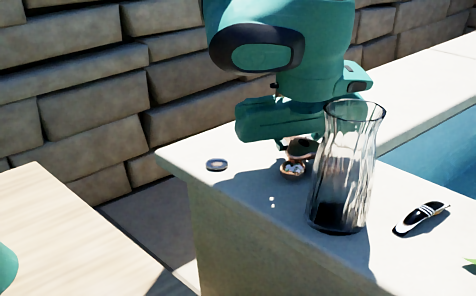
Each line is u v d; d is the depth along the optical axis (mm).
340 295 653
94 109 1253
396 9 1969
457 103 962
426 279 535
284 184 712
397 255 571
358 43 1894
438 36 2292
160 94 1382
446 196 675
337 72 612
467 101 988
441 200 649
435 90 1016
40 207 718
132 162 1449
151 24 1236
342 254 575
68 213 703
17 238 655
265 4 547
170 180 1562
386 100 975
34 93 1117
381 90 1022
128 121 1350
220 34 548
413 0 2004
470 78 1074
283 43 543
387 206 658
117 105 1294
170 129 1466
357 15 1787
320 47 565
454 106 956
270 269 768
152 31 1253
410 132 875
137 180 1490
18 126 1134
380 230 613
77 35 1120
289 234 620
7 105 1097
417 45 2201
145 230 1338
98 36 1155
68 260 614
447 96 987
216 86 1579
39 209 713
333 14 533
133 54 1238
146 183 1523
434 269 549
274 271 761
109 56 1203
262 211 656
